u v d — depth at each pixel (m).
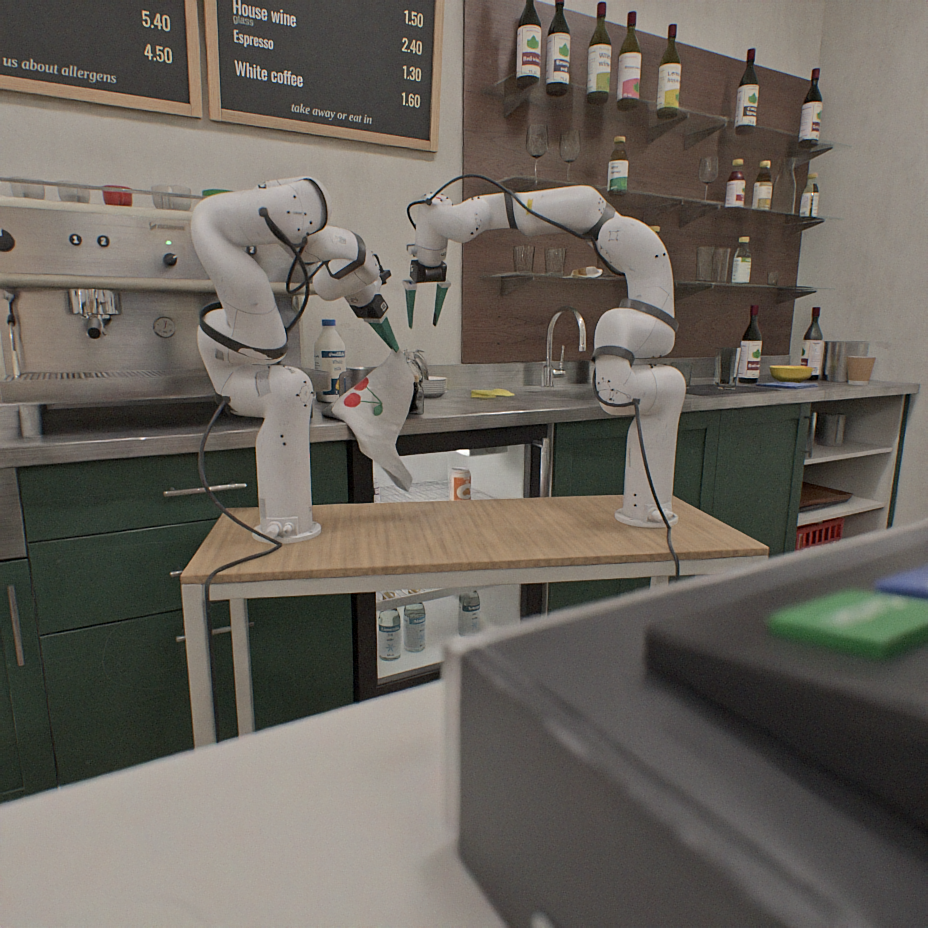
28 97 1.716
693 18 2.715
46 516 1.372
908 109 2.818
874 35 2.904
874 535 0.446
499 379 2.540
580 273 2.505
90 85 1.757
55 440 1.364
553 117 2.453
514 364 2.561
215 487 1.486
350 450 1.709
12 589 1.328
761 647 0.228
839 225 3.111
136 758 1.551
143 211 1.435
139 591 1.488
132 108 1.816
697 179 2.850
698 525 1.362
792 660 0.214
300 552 1.187
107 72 1.767
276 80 1.967
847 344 2.857
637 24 2.588
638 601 0.327
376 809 0.336
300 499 1.248
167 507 1.485
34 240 1.347
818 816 0.185
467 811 0.285
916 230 2.837
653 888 0.189
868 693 0.188
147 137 1.860
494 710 0.257
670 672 0.251
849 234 3.076
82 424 1.576
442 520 1.385
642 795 0.193
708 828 0.180
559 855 0.228
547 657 0.271
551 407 1.957
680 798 0.194
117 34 1.755
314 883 0.292
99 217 1.395
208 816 0.331
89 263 1.401
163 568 1.504
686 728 0.224
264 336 1.138
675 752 0.212
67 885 0.290
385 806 0.339
